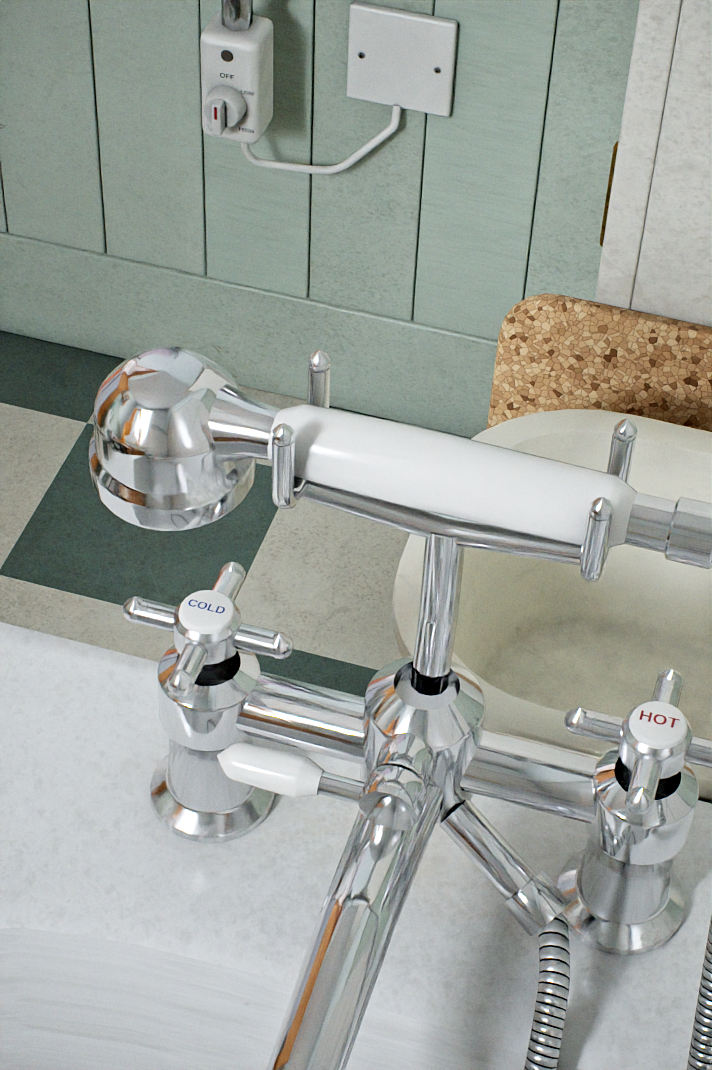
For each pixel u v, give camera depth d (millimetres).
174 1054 872
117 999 856
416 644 780
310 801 881
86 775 886
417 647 780
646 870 807
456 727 783
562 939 802
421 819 783
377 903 747
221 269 1813
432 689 788
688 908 850
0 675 924
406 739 778
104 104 1723
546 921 805
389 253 1746
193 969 834
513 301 1743
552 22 1544
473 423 1849
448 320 1778
